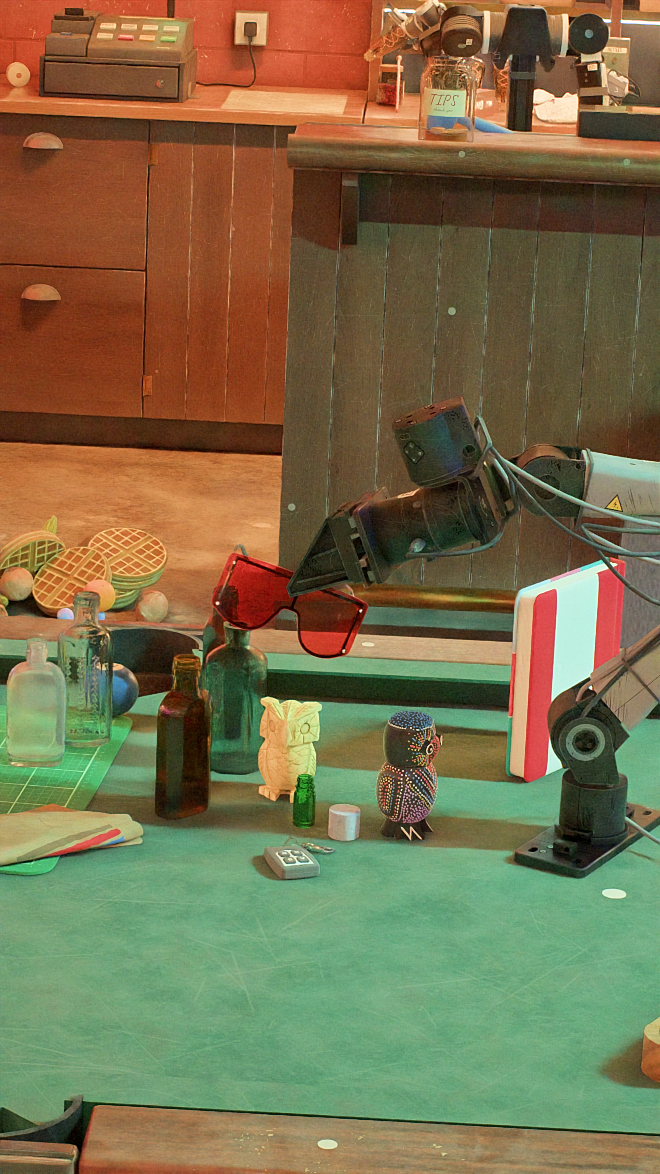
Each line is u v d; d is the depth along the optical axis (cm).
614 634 285.9
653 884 254.1
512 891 251.0
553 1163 193.0
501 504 252.0
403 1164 191.9
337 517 255.1
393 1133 196.3
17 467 703.5
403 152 512.3
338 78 754.9
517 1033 222.3
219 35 752.8
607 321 546.3
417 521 252.9
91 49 705.8
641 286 544.0
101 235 709.3
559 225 541.1
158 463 713.9
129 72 703.5
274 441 730.0
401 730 259.2
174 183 704.7
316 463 557.0
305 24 751.0
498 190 539.6
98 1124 195.7
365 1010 225.3
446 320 547.5
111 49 705.6
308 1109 199.6
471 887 251.5
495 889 251.3
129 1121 196.3
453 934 241.1
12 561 583.0
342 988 229.2
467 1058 217.6
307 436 555.4
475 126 554.1
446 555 249.0
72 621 311.3
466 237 542.5
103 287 713.2
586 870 254.8
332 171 539.8
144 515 663.3
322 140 513.2
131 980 229.0
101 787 272.2
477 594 544.7
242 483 697.5
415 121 695.3
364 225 542.6
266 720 269.6
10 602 589.4
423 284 545.6
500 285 545.0
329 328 548.9
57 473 699.3
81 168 704.5
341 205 541.7
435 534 252.8
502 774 280.8
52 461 711.2
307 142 513.0
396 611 566.2
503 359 549.3
